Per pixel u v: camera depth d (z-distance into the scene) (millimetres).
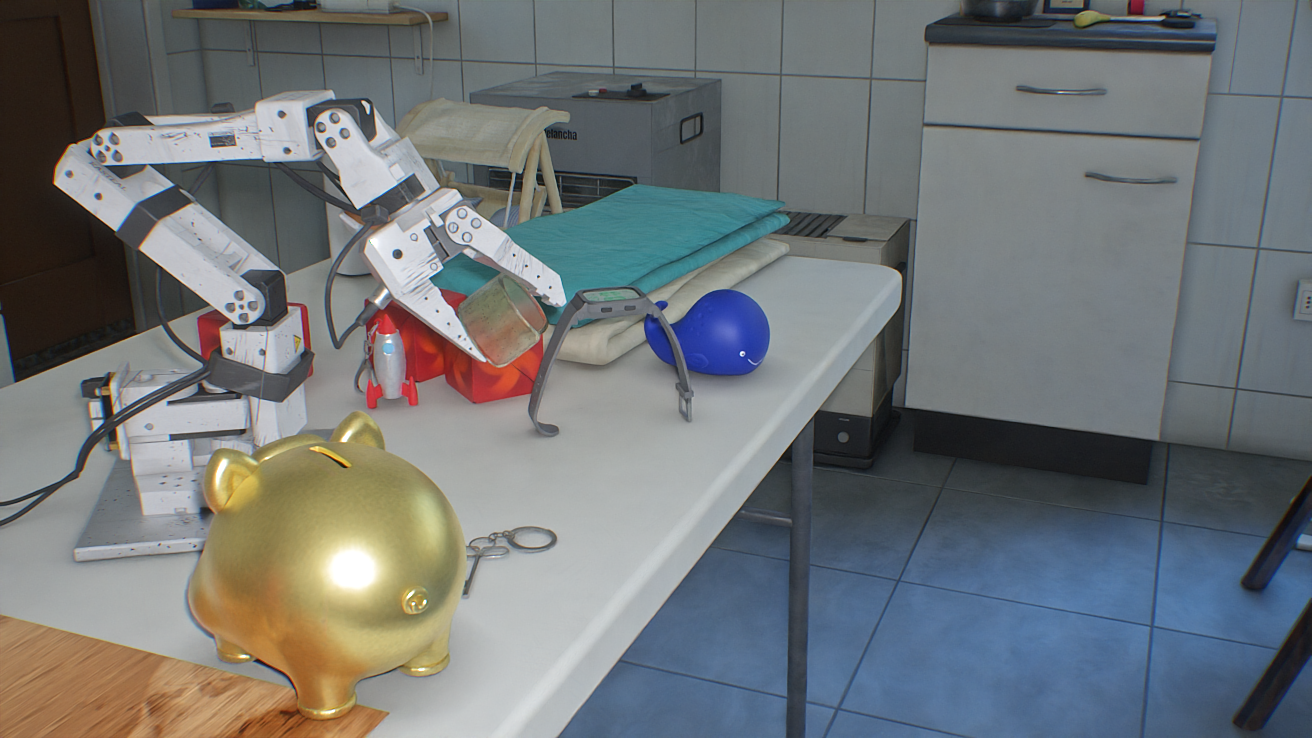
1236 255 2664
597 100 2593
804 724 1509
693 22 2939
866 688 1950
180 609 710
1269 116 2561
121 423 784
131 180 777
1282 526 2174
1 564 759
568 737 1837
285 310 814
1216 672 1987
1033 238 2489
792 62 2883
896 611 2162
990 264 2535
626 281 1118
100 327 3471
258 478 614
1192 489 2609
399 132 1365
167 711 617
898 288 1341
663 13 2959
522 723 618
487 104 2688
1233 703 1910
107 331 3489
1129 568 2299
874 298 1269
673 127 2668
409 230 757
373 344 987
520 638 680
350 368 1080
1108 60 2340
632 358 1102
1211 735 1836
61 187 763
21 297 3219
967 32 2392
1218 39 2552
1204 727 1854
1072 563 2318
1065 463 2677
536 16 3078
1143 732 1846
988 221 2511
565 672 659
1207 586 2237
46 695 630
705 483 862
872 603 2187
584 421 967
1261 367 2715
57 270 3313
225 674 647
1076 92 2344
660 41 2982
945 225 2544
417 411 987
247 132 744
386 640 591
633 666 2008
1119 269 2447
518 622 696
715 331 1023
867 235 2618
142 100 3344
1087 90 2346
